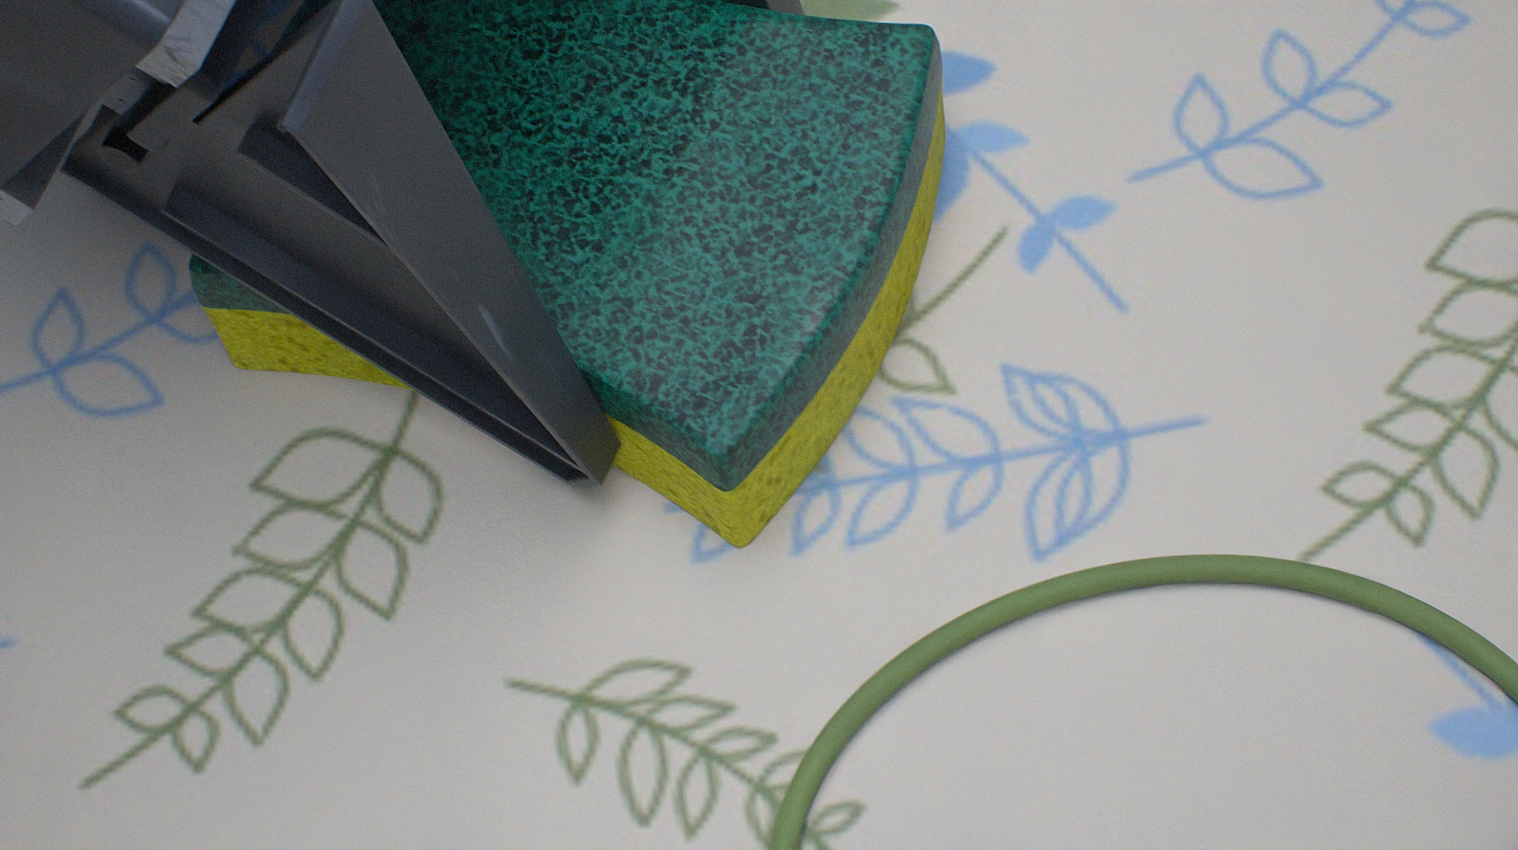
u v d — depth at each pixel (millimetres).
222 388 522
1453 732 480
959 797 483
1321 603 490
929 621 495
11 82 428
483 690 497
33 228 538
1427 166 519
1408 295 510
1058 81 532
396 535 509
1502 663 479
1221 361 508
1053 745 485
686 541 504
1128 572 491
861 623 496
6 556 514
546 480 510
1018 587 496
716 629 497
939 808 482
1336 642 487
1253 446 502
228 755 496
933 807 483
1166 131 526
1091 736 485
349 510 511
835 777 486
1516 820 473
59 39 414
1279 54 530
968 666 491
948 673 491
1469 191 517
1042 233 520
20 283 534
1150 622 491
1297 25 532
